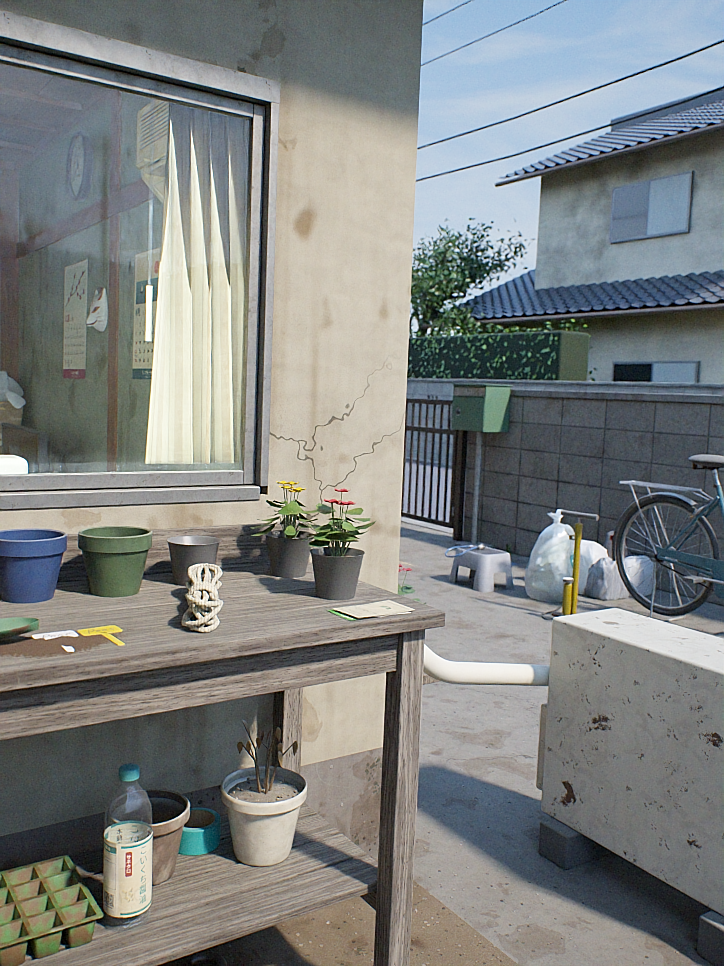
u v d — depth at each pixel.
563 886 2.151
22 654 1.232
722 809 1.889
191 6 1.745
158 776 1.876
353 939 1.910
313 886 1.632
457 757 2.891
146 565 1.777
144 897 1.485
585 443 6.091
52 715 1.242
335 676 1.506
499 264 18.514
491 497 6.907
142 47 1.696
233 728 1.965
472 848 2.314
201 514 1.869
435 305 18.518
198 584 1.508
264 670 1.426
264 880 1.645
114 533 1.672
